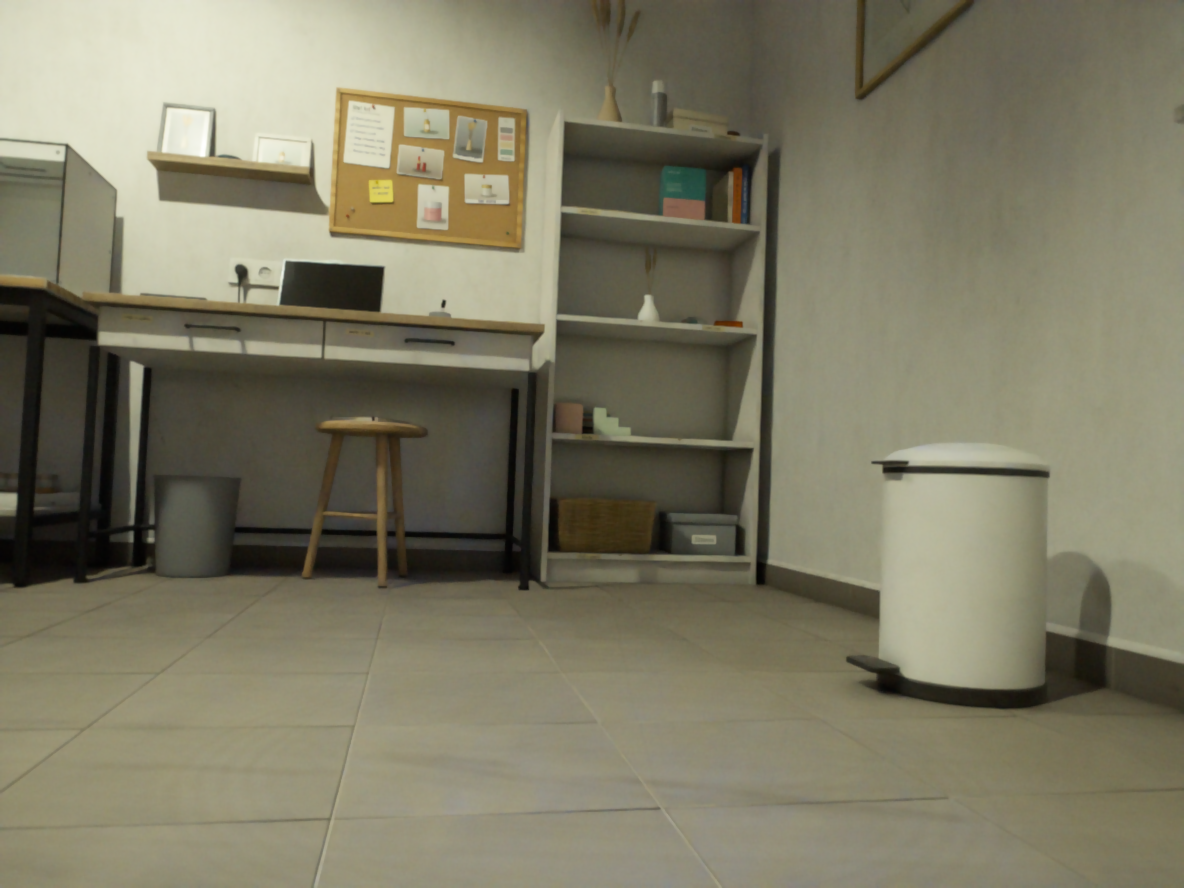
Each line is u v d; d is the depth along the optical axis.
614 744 1.042
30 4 2.787
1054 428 1.615
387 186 2.968
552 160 2.899
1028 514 1.310
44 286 2.176
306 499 2.894
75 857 0.679
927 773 0.969
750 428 2.922
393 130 2.979
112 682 1.241
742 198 3.003
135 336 2.329
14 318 2.637
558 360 3.050
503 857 0.712
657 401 3.112
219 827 0.748
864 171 2.373
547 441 2.750
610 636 1.781
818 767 0.976
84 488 2.289
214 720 1.071
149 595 2.115
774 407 2.909
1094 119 1.550
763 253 2.909
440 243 3.007
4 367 2.736
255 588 2.317
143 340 2.332
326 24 2.960
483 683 1.324
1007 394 1.750
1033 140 1.706
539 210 3.076
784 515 2.790
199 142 2.837
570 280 3.068
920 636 1.333
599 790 0.876
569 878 0.678
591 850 0.732
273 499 2.874
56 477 2.534
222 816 0.772
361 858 0.700
